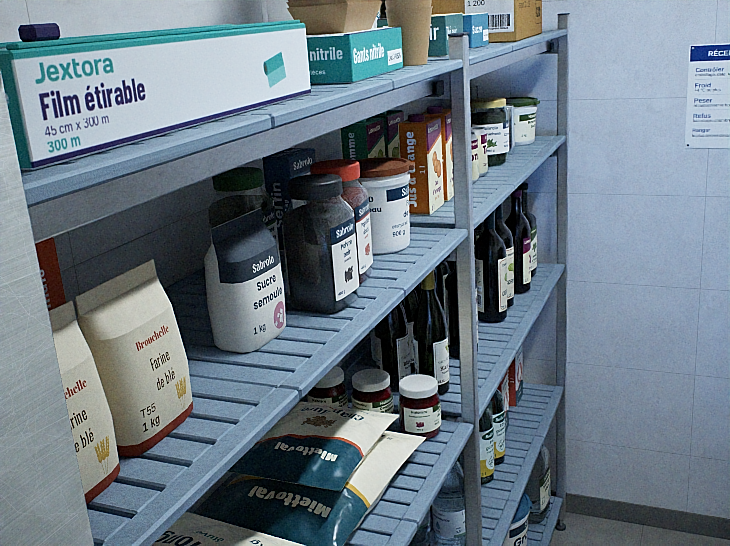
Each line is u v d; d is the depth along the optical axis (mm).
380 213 1382
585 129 2573
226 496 1355
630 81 2479
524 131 2342
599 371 2801
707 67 2383
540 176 2674
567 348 2821
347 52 1111
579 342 2797
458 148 1497
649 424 2790
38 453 359
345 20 1152
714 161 2456
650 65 2443
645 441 2814
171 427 843
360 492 1340
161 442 832
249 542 1114
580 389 2848
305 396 1807
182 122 761
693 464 2773
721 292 2565
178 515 723
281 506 1297
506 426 2461
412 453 1564
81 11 1130
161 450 817
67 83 621
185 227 1383
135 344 791
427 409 1579
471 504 1725
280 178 1428
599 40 2477
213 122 806
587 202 2641
